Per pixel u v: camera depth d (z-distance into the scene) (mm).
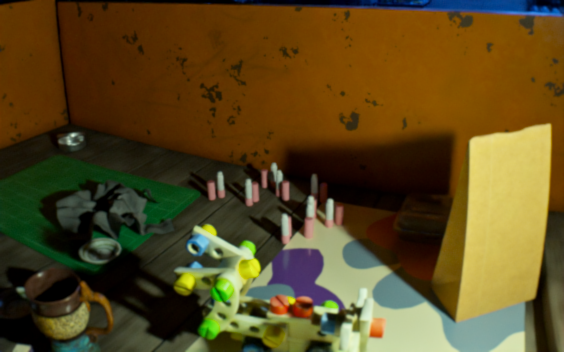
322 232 1053
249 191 1193
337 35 1236
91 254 950
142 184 1323
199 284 669
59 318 597
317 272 900
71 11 1743
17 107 1635
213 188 1233
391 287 826
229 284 632
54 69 1789
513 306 704
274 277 892
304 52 1291
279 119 1363
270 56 1345
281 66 1333
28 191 1249
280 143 1375
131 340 703
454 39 1086
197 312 787
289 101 1338
